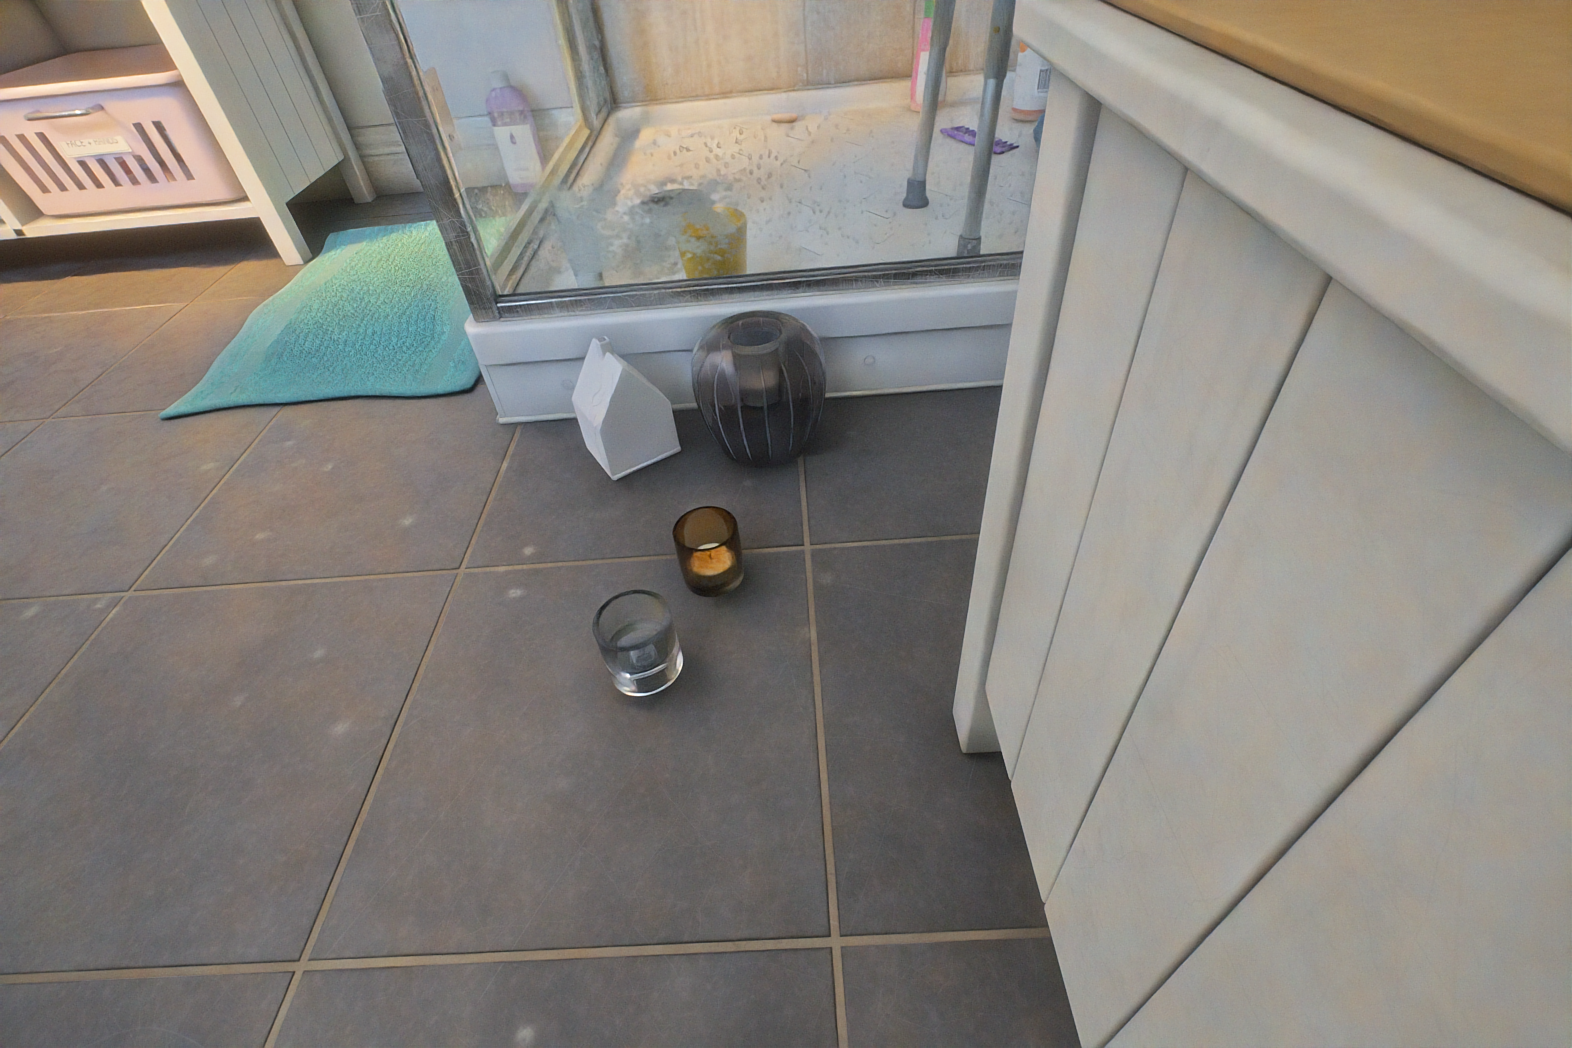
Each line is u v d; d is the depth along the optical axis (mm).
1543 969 110
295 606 684
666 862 483
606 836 499
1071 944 328
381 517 770
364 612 671
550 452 831
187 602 699
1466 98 113
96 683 634
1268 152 129
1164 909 234
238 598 698
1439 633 124
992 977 421
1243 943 190
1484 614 116
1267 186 130
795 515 721
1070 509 291
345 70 1420
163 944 471
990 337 818
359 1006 436
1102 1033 297
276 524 775
